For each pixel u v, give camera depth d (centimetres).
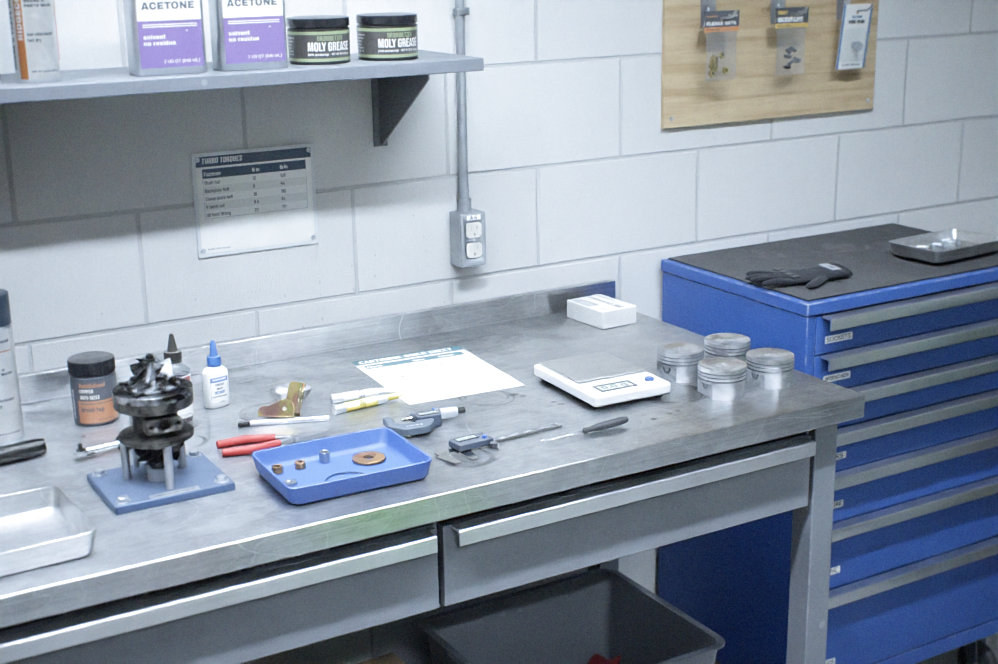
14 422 219.3
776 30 305.6
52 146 233.8
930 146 339.4
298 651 280.1
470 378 248.6
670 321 304.0
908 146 335.6
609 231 296.2
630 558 319.7
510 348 266.5
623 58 288.2
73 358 226.5
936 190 343.9
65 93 209.4
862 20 311.7
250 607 189.4
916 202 341.3
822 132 320.6
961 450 293.8
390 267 271.4
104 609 179.0
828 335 270.1
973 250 294.5
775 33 305.6
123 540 183.7
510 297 283.8
